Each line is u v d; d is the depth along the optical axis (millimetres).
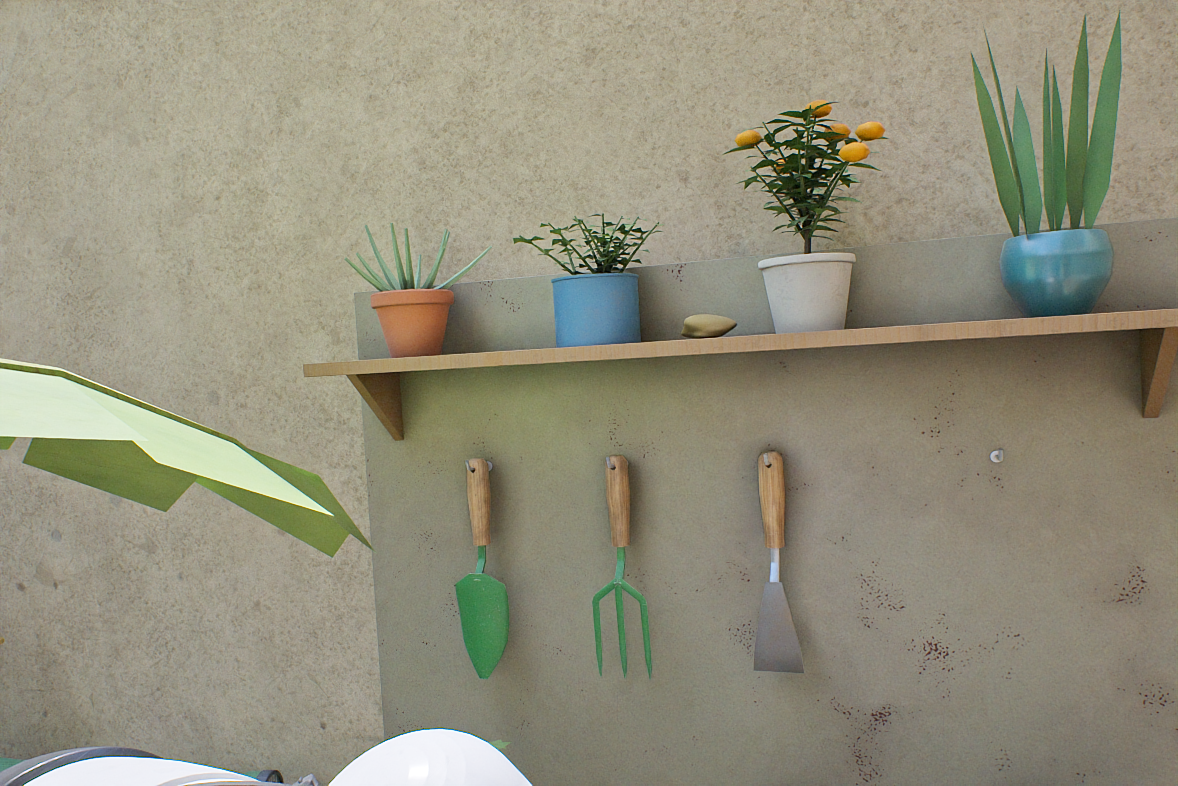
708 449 1224
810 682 1198
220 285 1507
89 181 1583
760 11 1204
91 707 1652
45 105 1605
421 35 1364
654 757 1274
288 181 1454
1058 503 1091
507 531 1326
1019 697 1117
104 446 937
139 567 1597
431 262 1381
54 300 1624
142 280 1559
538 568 1314
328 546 1037
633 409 1254
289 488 808
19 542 1685
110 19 1549
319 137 1431
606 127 1281
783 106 1202
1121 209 1084
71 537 1644
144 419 803
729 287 1202
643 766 1280
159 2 1514
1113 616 1079
